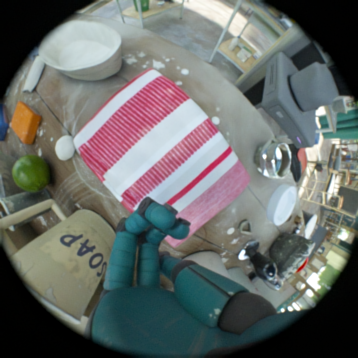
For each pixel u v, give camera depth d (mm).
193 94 126
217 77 124
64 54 68
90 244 83
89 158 102
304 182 1366
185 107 114
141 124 113
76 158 118
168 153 124
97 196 131
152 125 115
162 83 103
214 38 772
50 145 105
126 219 54
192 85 123
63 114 102
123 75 108
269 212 165
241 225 164
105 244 105
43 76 72
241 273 169
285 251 148
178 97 110
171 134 121
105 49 84
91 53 82
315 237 1203
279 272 134
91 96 106
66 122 106
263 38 792
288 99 154
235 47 562
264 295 176
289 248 144
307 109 145
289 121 194
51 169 112
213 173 132
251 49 616
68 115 104
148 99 108
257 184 160
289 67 140
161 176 126
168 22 652
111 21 72
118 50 64
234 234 171
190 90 124
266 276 98
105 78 104
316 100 105
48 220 121
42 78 72
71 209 127
